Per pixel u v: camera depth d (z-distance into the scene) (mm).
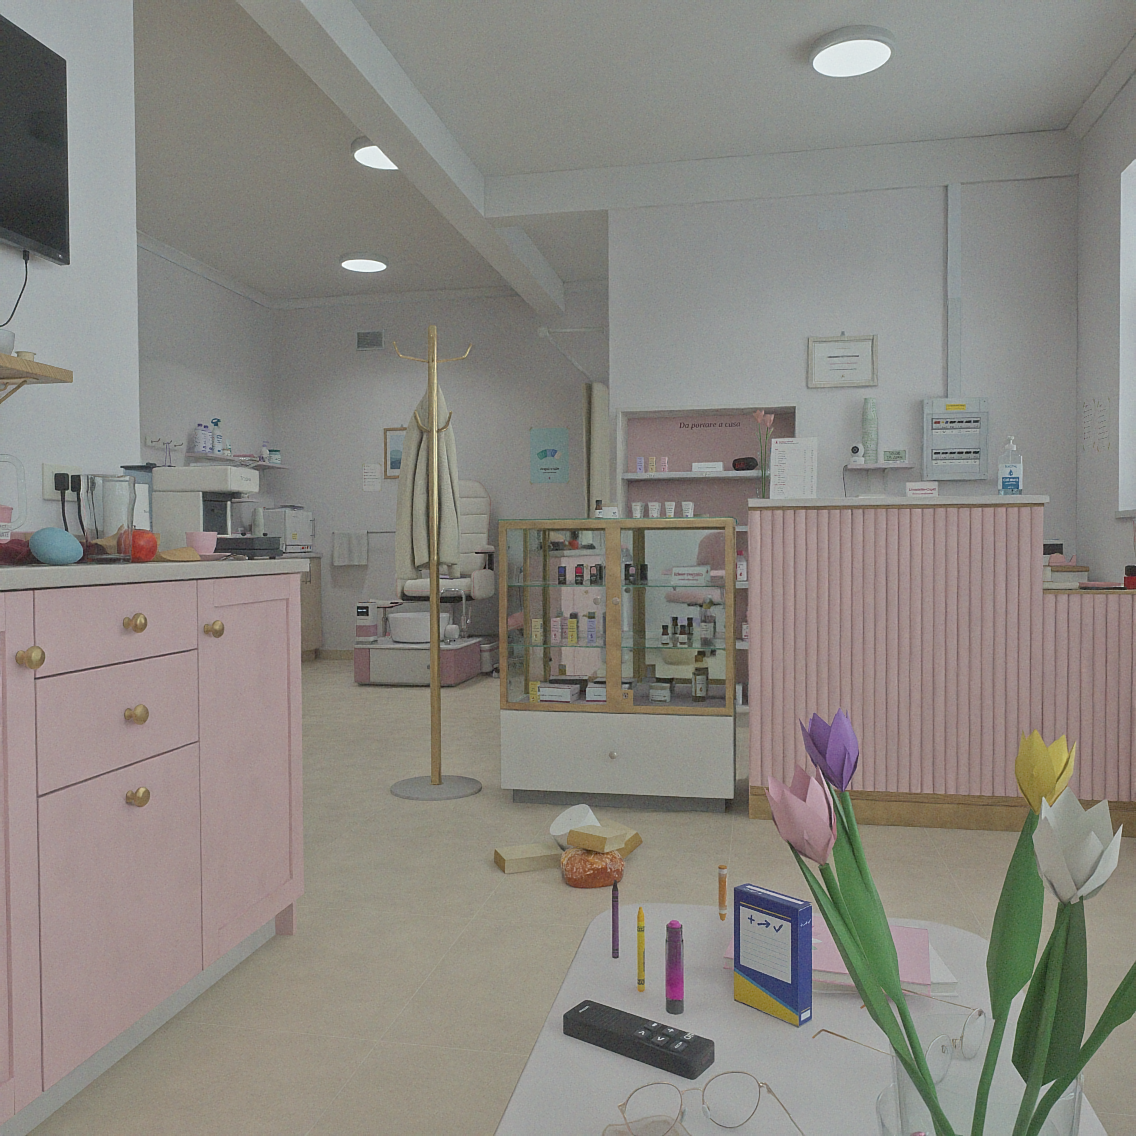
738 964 1040
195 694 1857
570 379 7480
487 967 2108
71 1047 1521
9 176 1901
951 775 3100
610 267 5193
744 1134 809
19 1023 1415
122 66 2333
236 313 7418
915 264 4893
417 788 3597
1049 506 4798
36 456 2054
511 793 3590
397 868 2761
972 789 3090
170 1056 1747
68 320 2150
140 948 1691
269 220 5972
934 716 3111
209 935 1903
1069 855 413
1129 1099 1595
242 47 3904
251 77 4154
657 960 1148
